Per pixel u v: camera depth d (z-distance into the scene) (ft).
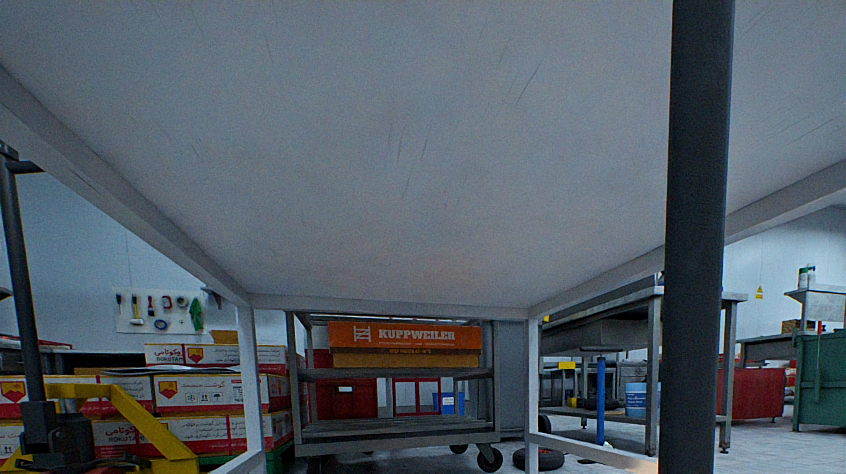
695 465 0.167
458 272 3.125
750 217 2.031
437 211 2.042
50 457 3.321
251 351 3.678
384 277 3.220
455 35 1.026
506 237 2.416
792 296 11.027
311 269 2.968
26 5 0.923
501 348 7.993
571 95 1.246
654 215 2.146
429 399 16.693
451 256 2.742
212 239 2.349
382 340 4.415
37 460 3.295
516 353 8.123
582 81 1.190
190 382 4.586
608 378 17.543
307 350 6.673
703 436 0.166
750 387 10.717
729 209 2.091
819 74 1.182
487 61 1.110
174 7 0.936
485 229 2.287
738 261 21.903
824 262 24.329
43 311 12.256
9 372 9.635
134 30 0.992
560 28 1.012
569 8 0.959
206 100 1.234
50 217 12.102
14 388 4.067
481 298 4.051
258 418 3.751
